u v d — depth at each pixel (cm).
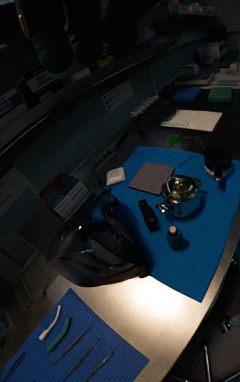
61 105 60.4
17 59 49.0
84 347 29.6
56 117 70.6
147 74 110.2
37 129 65.6
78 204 61.5
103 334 31.0
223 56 150.4
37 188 73.7
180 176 41.9
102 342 29.6
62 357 28.5
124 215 55.0
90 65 62.9
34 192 72.7
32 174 70.1
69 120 76.9
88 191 64.6
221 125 68.0
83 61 5.0
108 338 30.0
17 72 51.5
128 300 35.7
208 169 49.7
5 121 42.9
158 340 26.8
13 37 40.7
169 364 22.3
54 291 43.8
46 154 72.9
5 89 50.7
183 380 54.7
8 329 36.7
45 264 52.0
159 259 40.4
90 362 26.6
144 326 30.0
